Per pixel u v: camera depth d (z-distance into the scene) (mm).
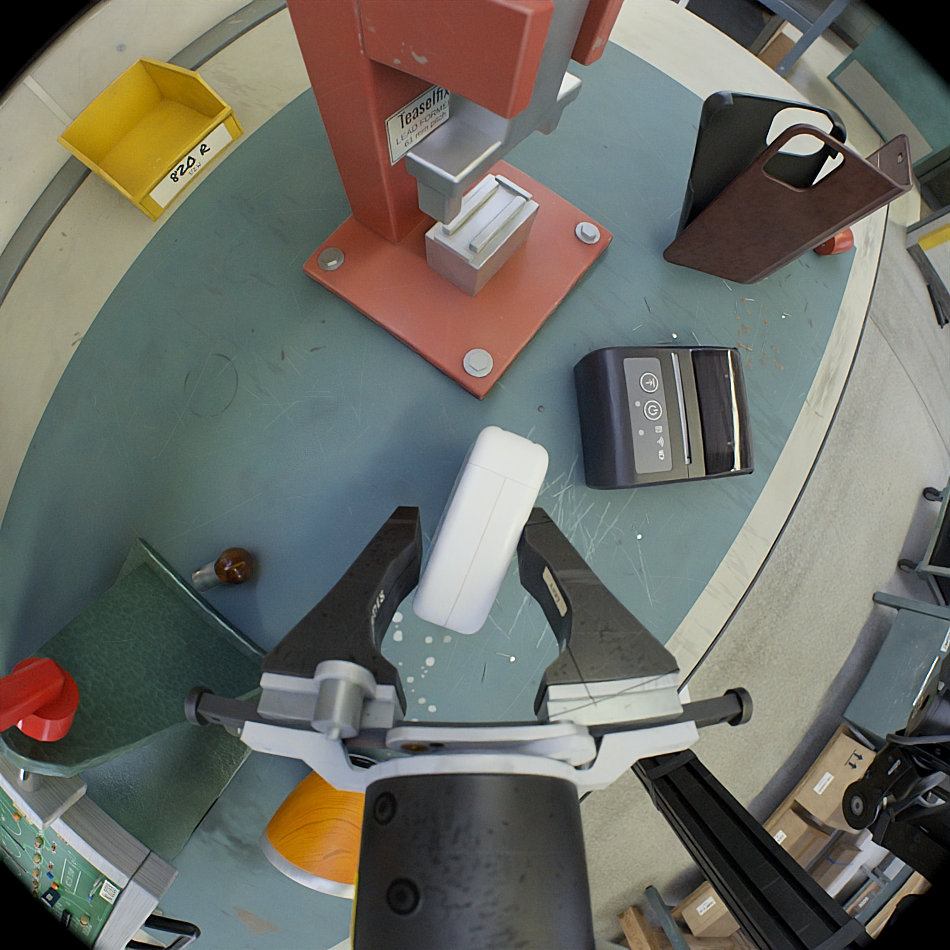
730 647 1216
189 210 228
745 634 1221
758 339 262
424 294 230
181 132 226
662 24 269
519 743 85
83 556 220
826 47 1410
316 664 107
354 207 208
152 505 226
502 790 70
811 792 1018
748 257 224
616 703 102
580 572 140
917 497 1324
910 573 1319
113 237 225
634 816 1187
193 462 230
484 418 245
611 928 1184
